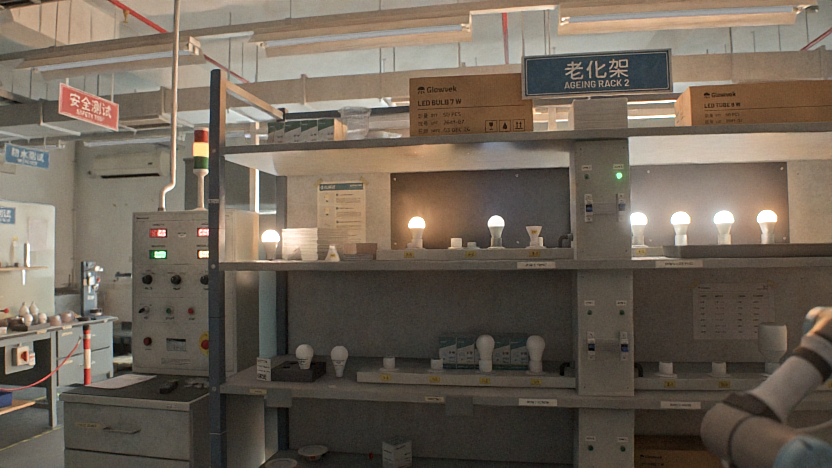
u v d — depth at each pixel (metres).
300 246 1.981
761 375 1.607
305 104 4.045
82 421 1.831
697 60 3.570
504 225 2.139
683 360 2.010
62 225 7.409
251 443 2.170
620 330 1.572
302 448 2.170
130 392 1.863
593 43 4.873
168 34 3.151
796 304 1.946
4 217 4.490
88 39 3.907
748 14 2.699
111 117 3.887
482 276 2.152
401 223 2.211
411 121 1.779
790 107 1.637
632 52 1.651
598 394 1.578
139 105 4.292
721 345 1.988
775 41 4.746
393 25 2.836
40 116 4.435
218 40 4.701
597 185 1.597
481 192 2.159
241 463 2.084
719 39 3.764
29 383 4.236
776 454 0.581
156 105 4.264
